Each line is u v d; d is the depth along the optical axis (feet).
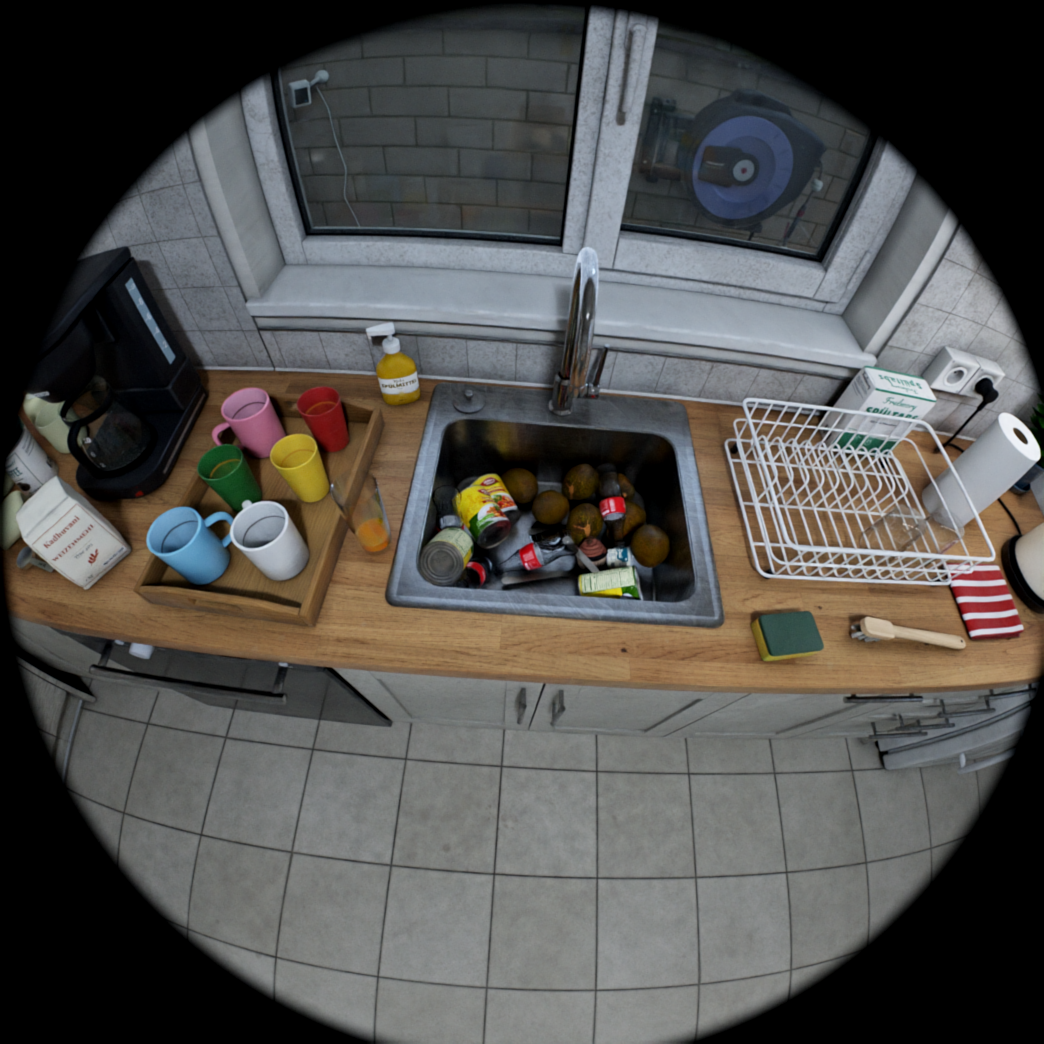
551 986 3.590
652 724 3.932
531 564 2.890
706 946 3.796
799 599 2.447
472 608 2.295
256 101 2.032
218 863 3.884
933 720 3.770
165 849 3.867
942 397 3.000
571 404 3.047
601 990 3.586
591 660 2.206
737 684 2.182
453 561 2.455
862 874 4.116
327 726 4.678
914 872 4.076
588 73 1.989
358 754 4.563
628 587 2.524
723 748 4.799
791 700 3.079
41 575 2.210
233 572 2.293
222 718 4.616
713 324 2.808
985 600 2.480
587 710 3.524
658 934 3.853
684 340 2.801
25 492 2.412
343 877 3.957
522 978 3.617
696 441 3.024
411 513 2.574
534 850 4.207
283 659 2.175
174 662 2.867
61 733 4.109
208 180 2.075
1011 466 2.261
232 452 2.361
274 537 2.358
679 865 4.184
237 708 4.277
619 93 2.012
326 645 2.162
